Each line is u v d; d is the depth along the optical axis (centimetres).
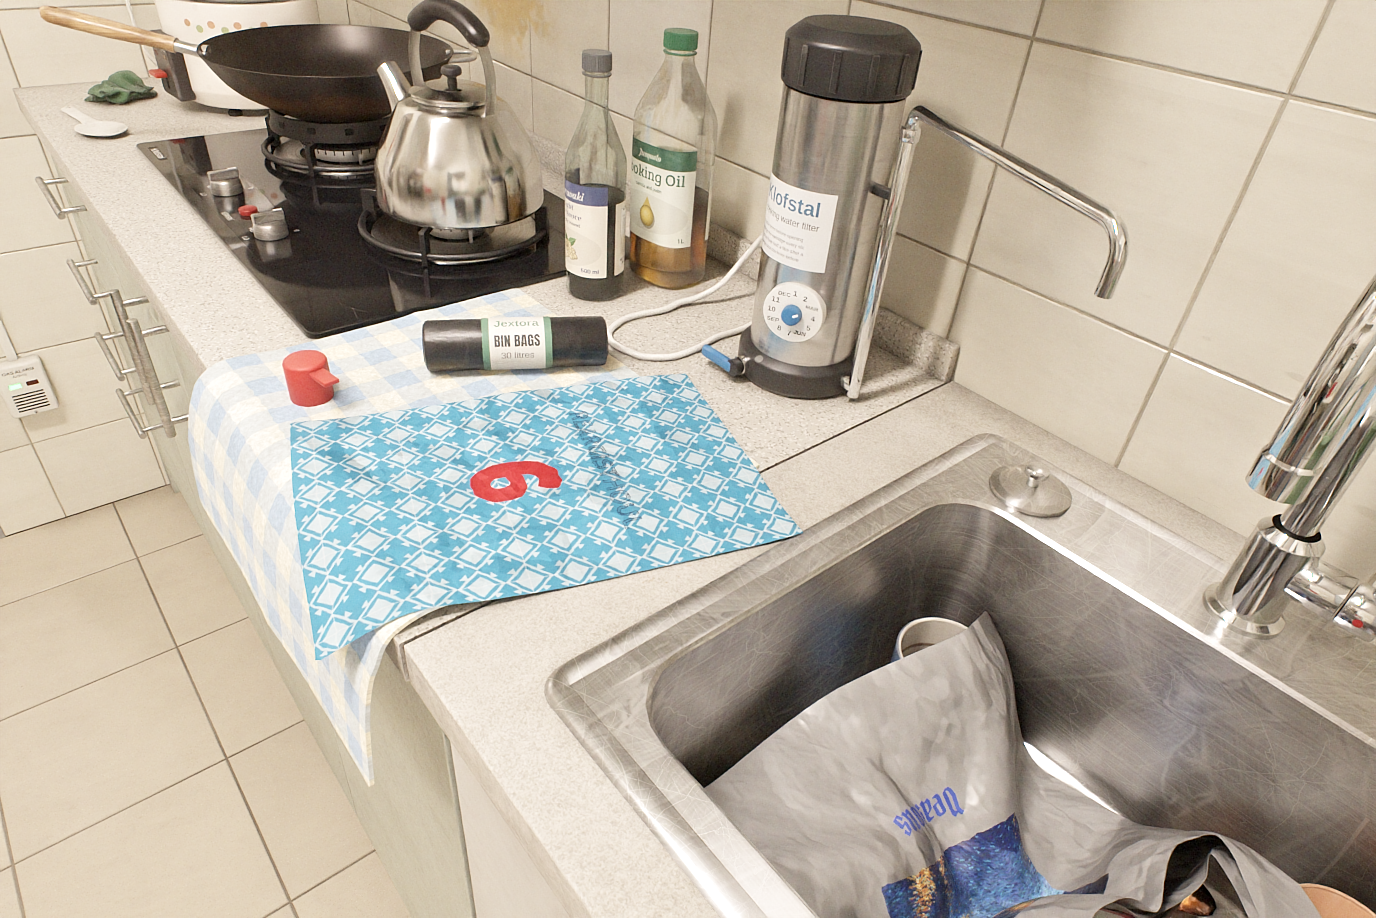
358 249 101.2
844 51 64.7
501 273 98.7
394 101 102.2
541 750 49.3
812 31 66.2
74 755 141.6
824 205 71.9
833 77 65.8
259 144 129.1
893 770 64.9
